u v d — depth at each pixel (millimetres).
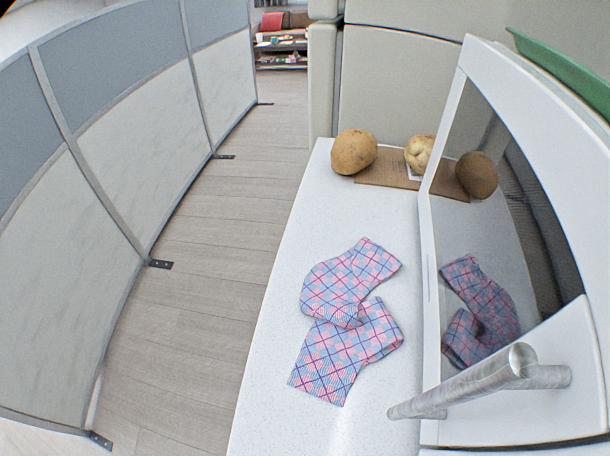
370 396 271
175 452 876
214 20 1182
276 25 3092
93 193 837
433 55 356
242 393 265
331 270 345
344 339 298
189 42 1071
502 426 116
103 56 588
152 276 1295
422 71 387
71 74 484
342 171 422
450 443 170
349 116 492
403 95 436
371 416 260
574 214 87
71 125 600
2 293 437
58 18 1368
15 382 465
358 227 387
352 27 335
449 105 261
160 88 1037
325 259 356
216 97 1611
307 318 313
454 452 161
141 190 1156
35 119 420
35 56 279
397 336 288
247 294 1273
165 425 929
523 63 132
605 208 68
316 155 476
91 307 919
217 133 1785
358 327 304
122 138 915
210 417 973
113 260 1043
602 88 75
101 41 531
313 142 556
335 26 343
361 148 394
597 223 73
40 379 597
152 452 858
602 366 65
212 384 1045
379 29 332
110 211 960
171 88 1122
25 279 544
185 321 1181
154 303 1216
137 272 1234
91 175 792
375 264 346
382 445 245
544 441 83
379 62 387
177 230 1463
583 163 78
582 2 155
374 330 298
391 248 371
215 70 1467
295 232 377
